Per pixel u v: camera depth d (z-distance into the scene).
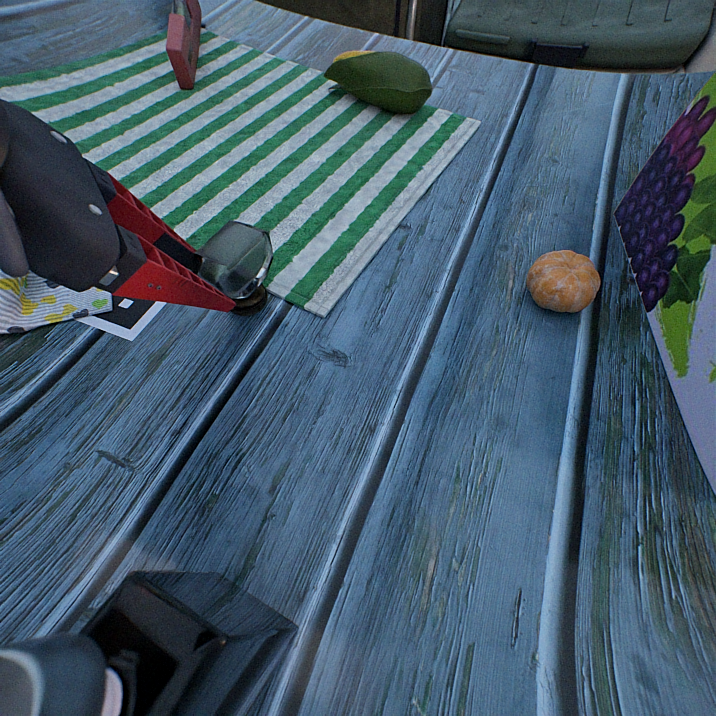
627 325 0.384
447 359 0.356
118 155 0.492
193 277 0.288
